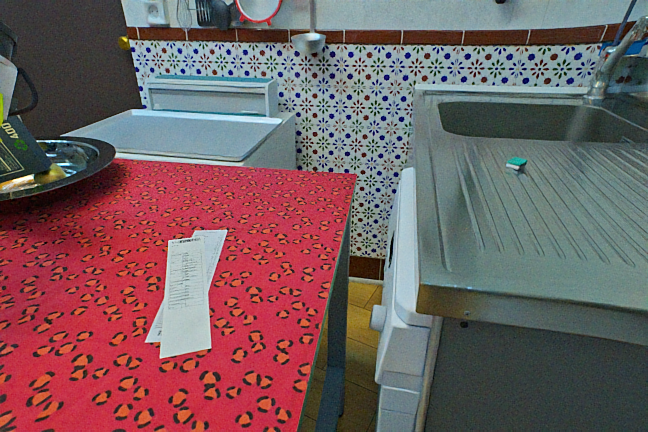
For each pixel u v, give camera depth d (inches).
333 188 35.65
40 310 21.90
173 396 17.11
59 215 31.36
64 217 31.07
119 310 21.81
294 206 32.57
